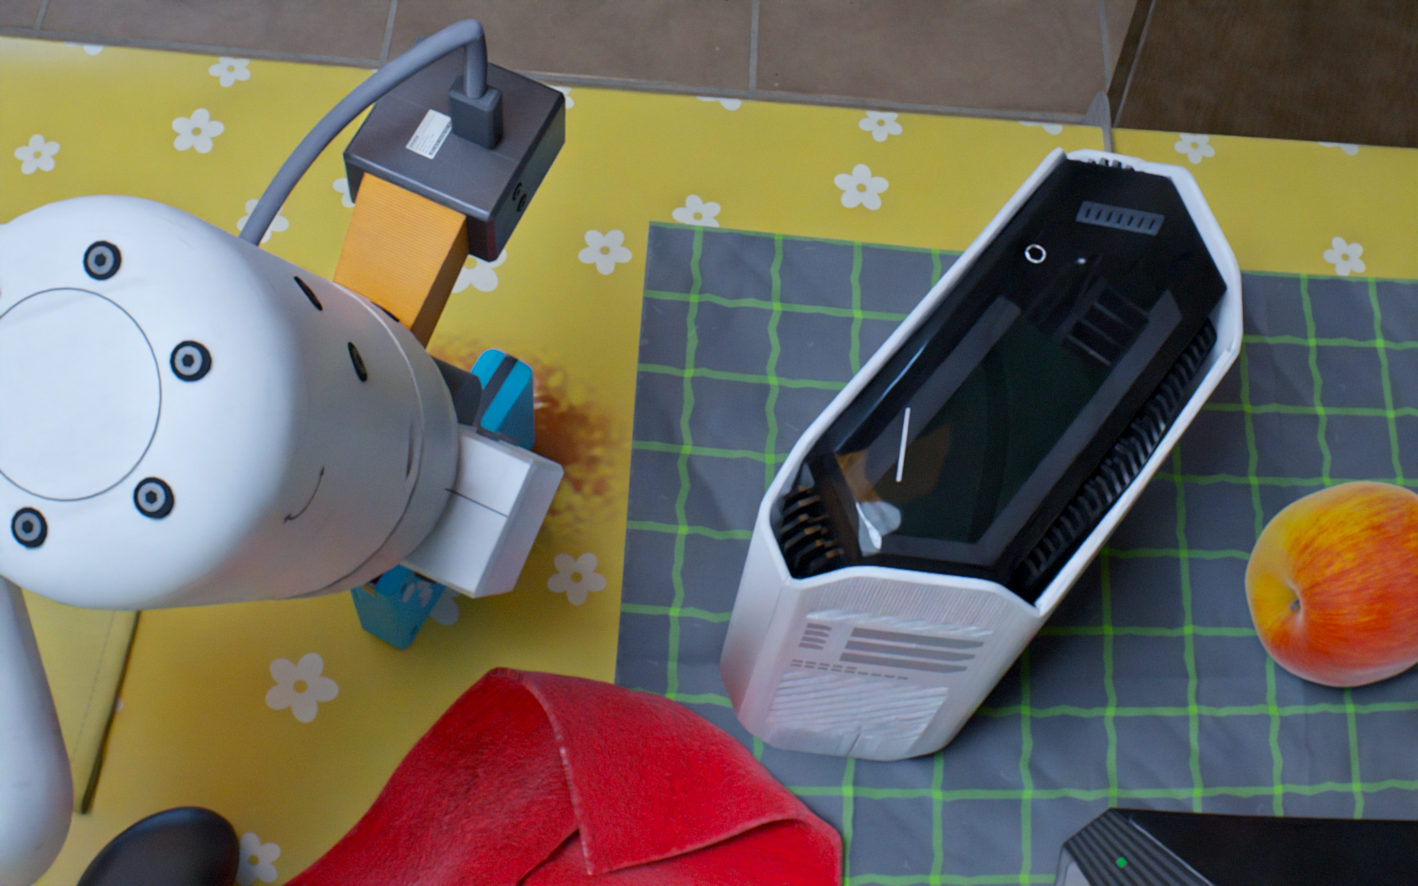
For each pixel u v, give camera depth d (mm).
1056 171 511
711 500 622
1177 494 634
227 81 715
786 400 648
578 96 723
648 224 690
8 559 288
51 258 299
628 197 697
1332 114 1128
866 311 673
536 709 568
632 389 647
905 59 1683
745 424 641
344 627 583
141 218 305
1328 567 551
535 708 568
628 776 541
